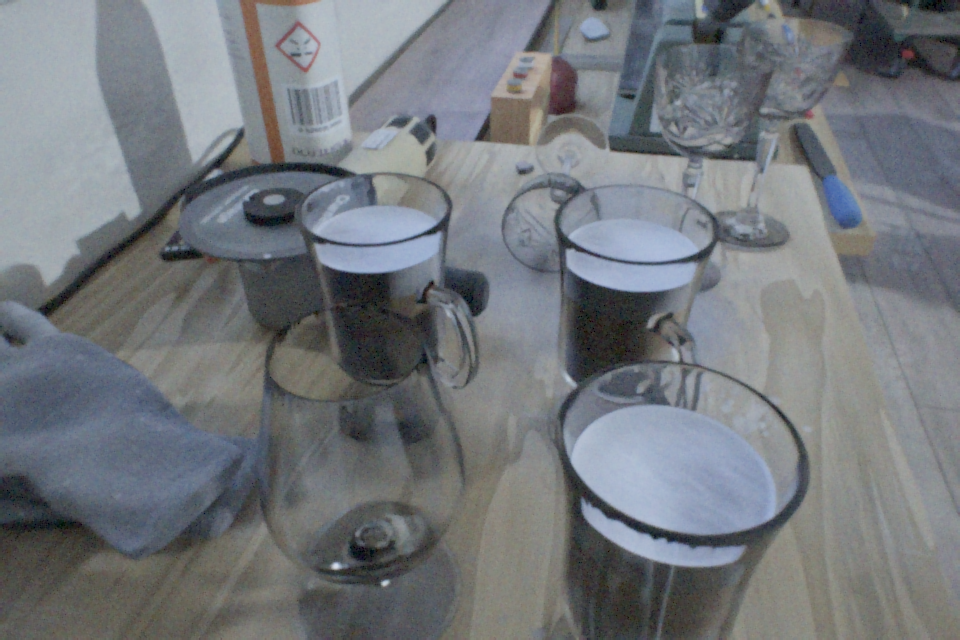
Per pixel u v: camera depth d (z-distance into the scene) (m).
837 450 0.427
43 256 0.577
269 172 0.541
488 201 0.684
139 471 0.364
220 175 0.523
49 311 0.541
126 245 0.615
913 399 1.715
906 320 1.960
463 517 0.389
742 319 0.529
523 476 0.411
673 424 0.266
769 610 0.345
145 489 0.356
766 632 0.337
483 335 0.517
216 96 0.782
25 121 0.546
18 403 0.384
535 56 0.961
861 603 0.348
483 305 0.492
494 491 0.403
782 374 0.481
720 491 0.241
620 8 1.620
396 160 0.627
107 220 0.642
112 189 0.643
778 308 0.541
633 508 0.236
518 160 0.758
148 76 0.673
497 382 0.476
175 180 0.729
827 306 0.542
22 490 0.359
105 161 0.631
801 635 0.336
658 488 0.242
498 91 0.854
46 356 0.414
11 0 0.511
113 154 0.639
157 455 0.371
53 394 0.391
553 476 0.411
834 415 0.450
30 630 0.341
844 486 0.405
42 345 0.424
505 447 0.429
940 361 1.823
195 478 0.358
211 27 0.760
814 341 0.509
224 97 0.798
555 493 0.401
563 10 1.613
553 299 0.553
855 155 2.812
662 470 0.249
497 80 1.134
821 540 0.377
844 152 2.836
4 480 0.363
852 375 0.480
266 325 0.513
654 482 0.244
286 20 0.592
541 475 0.412
